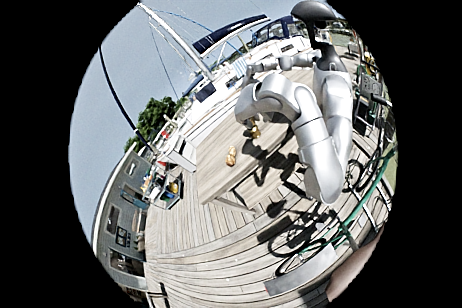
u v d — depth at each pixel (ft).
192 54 7.737
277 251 2.278
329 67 0.349
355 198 1.280
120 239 4.606
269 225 3.015
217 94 8.442
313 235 1.863
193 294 1.965
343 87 0.277
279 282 0.781
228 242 3.446
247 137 1.923
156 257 5.080
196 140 9.623
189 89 24.262
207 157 2.447
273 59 0.985
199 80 23.783
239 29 7.073
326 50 0.292
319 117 0.331
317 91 0.586
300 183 3.112
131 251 5.127
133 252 5.349
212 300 1.592
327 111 0.412
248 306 1.047
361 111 1.322
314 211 2.276
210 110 8.222
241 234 3.390
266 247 2.577
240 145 1.925
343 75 0.272
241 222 3.708
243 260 2.655
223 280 2.328
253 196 3.277
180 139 6.533
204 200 1.730
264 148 1.536
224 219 4.231
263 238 2.847
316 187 0.363
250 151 1.687
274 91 0.386
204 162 2.414
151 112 84.093
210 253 3.481
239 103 0.698
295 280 0.648
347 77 0.253
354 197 1.330
